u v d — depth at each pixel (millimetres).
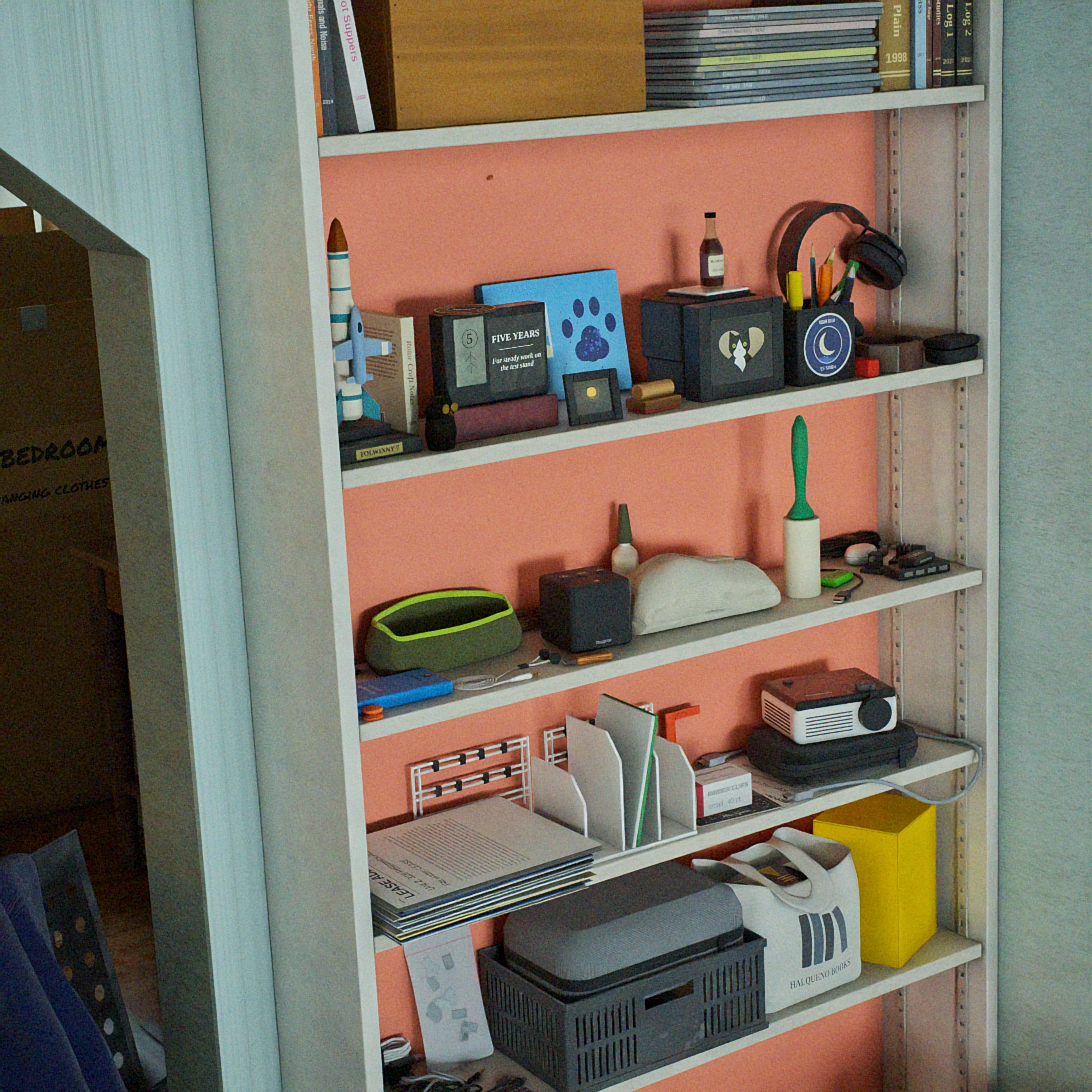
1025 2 2671
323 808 2396
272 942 2574
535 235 2613
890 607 3033
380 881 2434
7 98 2223
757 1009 2783
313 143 2186
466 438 2403
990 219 2752
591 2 2373
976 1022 3036
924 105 2663
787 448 2906
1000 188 2752
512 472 2654
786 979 2806
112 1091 2652
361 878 2374
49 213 2405
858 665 3053
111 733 4542
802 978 2819
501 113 2332
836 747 2822
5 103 2222
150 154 2322
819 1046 3141
